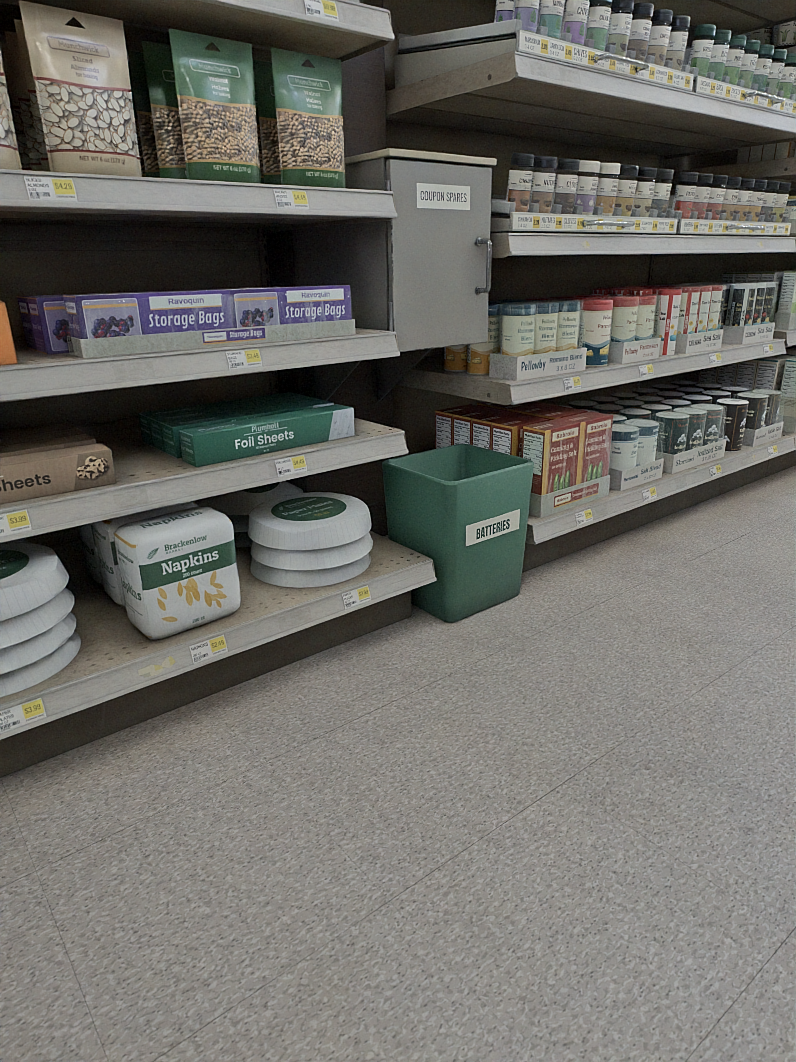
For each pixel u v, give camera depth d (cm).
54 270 131.2
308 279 147.1
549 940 74.7
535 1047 64.5
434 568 138.5
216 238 148.2
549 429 148.7
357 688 119.8
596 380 162.1
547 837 88.0
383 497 183.2
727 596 149.8
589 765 100.4
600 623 139.7
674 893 79.9
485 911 78.2
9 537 92.4
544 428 149.7
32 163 100.8
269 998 69.3
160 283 143.6
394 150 118.6
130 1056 64.4
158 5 94.9
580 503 161.8
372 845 87.3
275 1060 63.9
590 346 164.8
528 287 209.3
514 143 191.2
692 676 121.3
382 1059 63.8
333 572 124.6
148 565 100.8
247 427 113.3
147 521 105.9
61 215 107.5
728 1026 66.0
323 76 110.5
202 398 155.8
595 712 112.2
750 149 213.9
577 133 187.0
